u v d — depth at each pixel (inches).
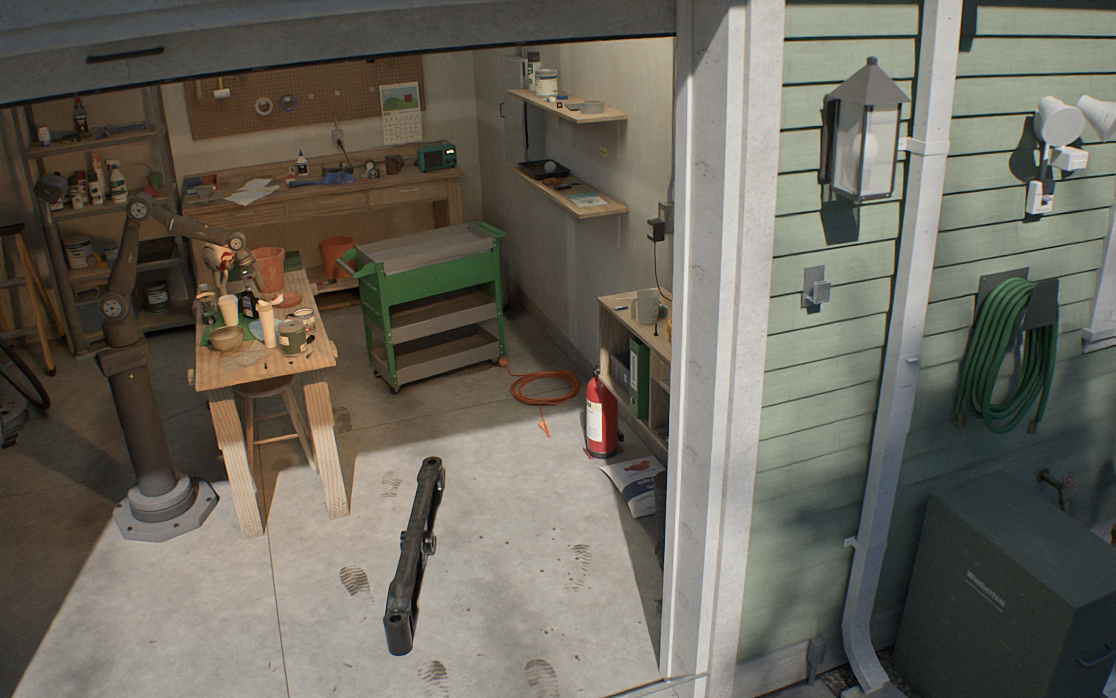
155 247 216.26
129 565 133.78
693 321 85.87
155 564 134.08
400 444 166.94
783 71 72.36
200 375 131.17
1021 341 97.22
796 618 102.34
